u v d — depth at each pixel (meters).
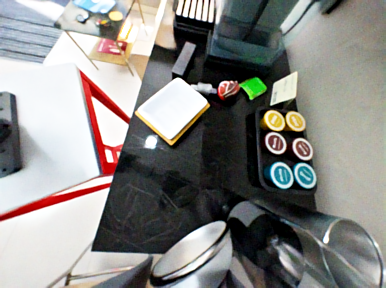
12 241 0.793
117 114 0.527
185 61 0.276
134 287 0.069
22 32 1.273
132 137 0.232
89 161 0.238
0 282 0.733
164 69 0.292
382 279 0.141
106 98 0.419
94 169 0.235
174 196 0.211
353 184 0.205
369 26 0.212
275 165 0.220
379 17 0.202
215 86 0.298
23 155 0.226
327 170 0.243
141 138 0.234
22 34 1.263
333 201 0.227
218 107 0.280
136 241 0.185
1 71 1.120
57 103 0.263
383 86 0.187
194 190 0.219
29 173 0.219
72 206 0.892
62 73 0.286
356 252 0.166
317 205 0.252
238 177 0.237
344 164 0.219
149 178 0.215
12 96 0.249
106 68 1.286
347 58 0.236
